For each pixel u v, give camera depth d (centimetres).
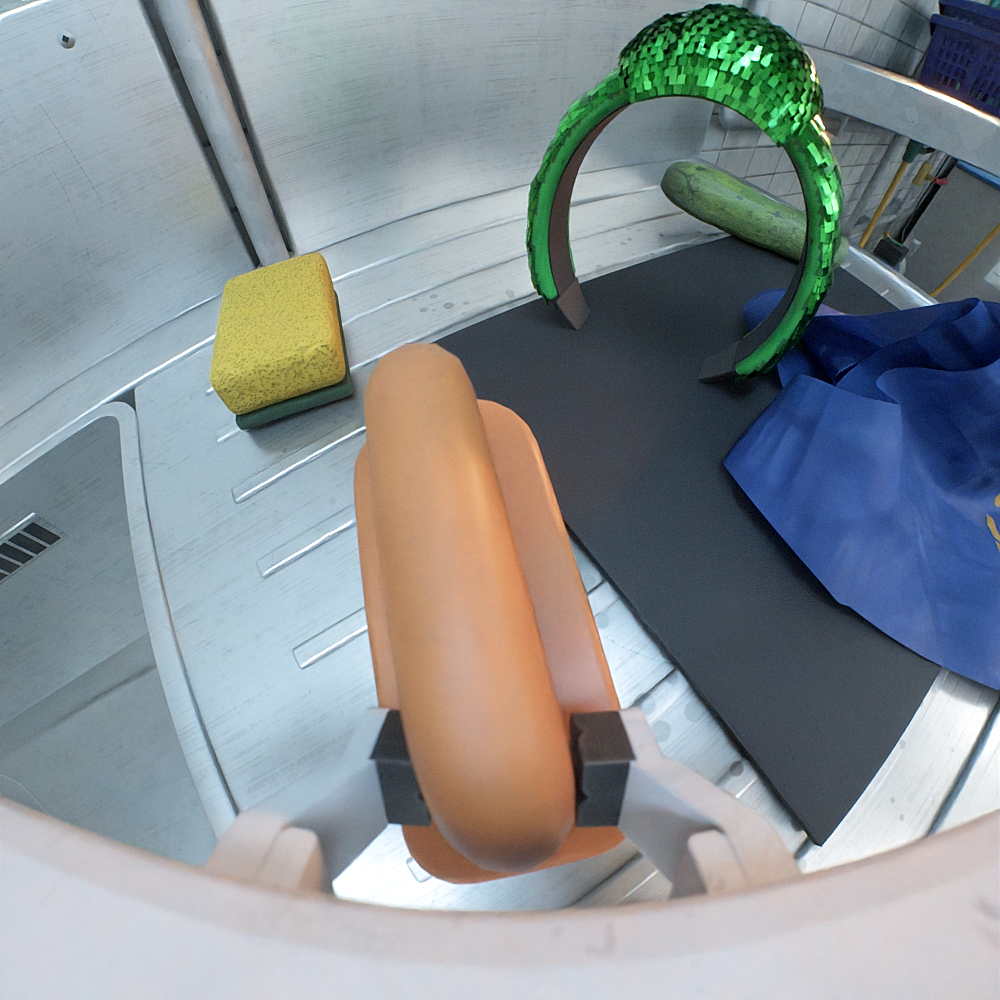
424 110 24.5
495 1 20.0
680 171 27.6
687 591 15.8
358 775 6.1
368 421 8.1
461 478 6.9
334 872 5.6
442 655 5.6
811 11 31.2
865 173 70.2
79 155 14.9
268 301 19.7
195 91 15.8
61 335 20.9
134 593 33.8
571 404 20.3
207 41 14.2
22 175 13.7
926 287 117.7
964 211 93.0
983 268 96.8
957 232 98.4
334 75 19.7
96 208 17.5
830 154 10.3
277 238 25.6
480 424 8.4
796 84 8.5
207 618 16.0
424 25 19.6
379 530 7.0
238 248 25.2
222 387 17.6
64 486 22.8
